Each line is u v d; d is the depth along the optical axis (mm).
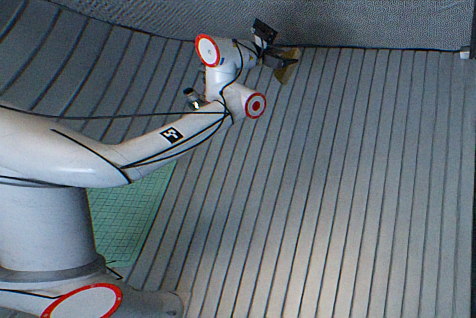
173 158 909
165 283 1217
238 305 1190
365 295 1201
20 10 1619
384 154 1405
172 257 1251
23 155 786
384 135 1437
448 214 1310
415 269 1234
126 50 1605
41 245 941
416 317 1174
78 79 1526
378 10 1432
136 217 1306
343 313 1180
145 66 1570
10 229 915
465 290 1207
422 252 1256
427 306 1187
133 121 1465
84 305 971
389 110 1482
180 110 1490
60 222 926
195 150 1427
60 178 808
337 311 1183
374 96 1509
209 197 1338
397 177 1367
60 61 1549
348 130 1446
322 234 1282
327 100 1502
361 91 1519
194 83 1551
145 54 1593
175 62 1596
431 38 1556
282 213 1312
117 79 1538
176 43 1624
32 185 865
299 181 1361
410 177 1367
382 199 1336
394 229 1299
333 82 1553
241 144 1424
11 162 792
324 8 1440
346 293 1204
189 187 1354
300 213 1312
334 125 1455
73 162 795
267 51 1154
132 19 1601
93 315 961
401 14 1448
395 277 1224
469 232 1284
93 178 814
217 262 1244
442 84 1532
